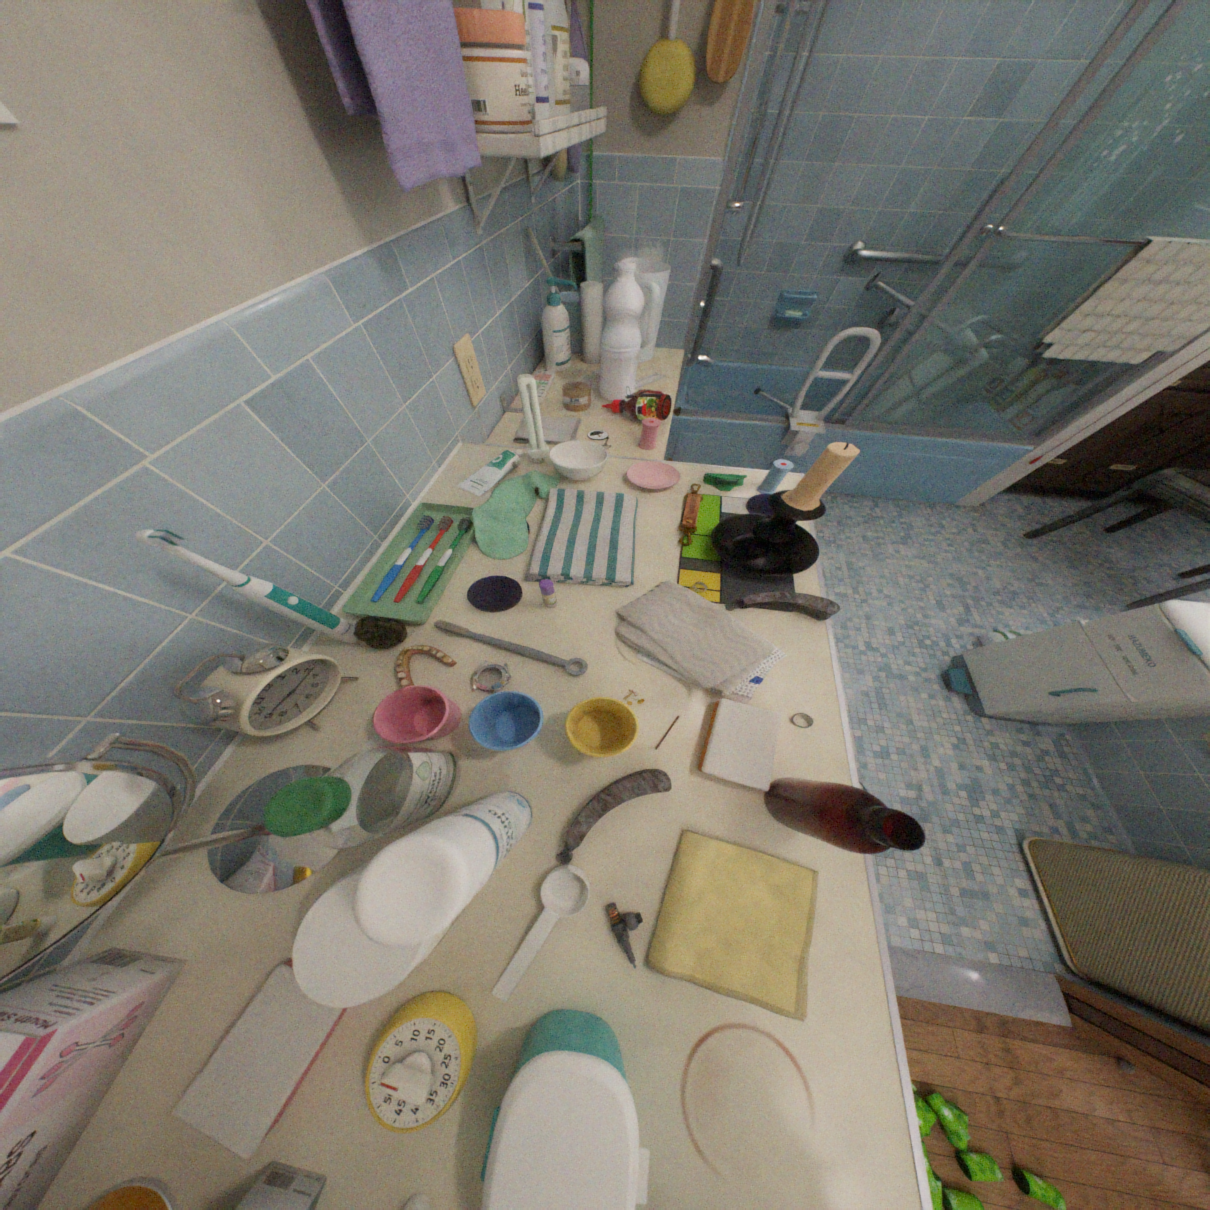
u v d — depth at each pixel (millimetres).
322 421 385
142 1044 252
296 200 320
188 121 245
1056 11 972
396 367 471
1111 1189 697
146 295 243
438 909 153
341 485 426
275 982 253
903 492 1805
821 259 1495
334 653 423
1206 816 901
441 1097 227
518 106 436
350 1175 224
